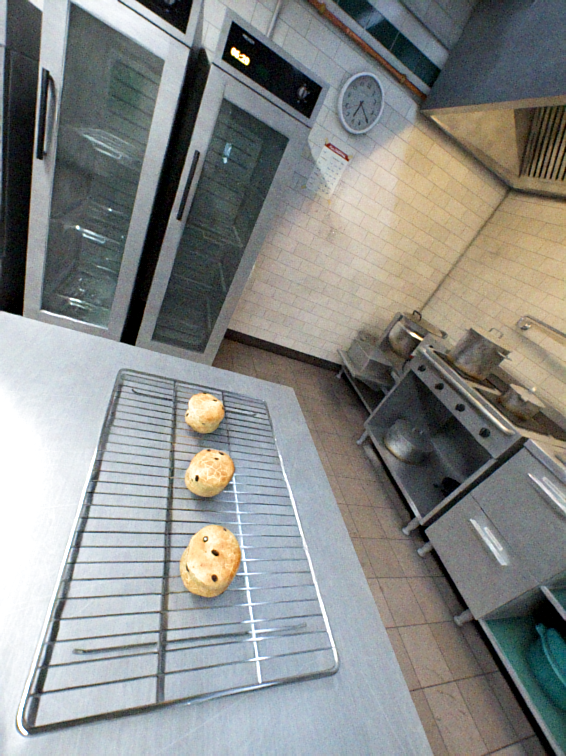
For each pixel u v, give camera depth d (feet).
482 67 5.607
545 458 4.392
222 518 1.463
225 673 1.032
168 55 4.034
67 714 0.827
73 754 0.783
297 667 1.133
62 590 1.017
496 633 4.631
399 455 7.134
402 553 5.806
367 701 1.145
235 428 1.988
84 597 0.986
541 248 7.452
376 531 5.953
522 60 4.909
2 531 1.068
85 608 1.007
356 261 8.849
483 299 8.435
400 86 6.738
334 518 1.762
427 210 8.409
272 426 2.083
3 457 1.254
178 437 1.727
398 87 6.742
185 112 6.293
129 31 3.851
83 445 1.444
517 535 4.515
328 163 7.305
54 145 4.317
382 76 6.580
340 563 1.550
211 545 1.141
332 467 6.871
